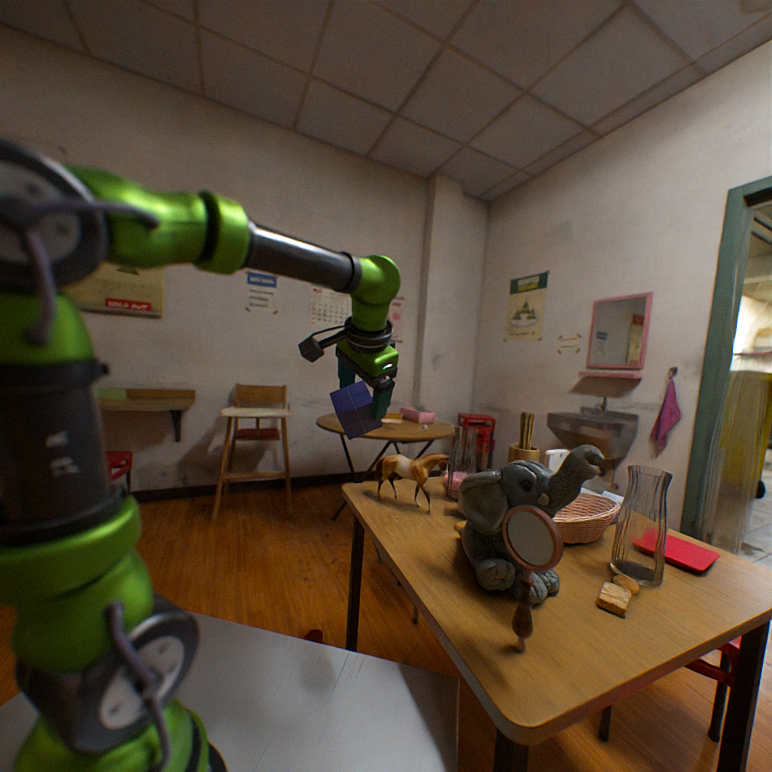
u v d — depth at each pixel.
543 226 2.872
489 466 3.086
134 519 0.238
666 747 1.011
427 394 3.210
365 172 2.876
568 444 2.349
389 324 0.498
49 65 1.976
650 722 1.082
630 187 2.253
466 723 1.041
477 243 3.471
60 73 2.000
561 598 0.547
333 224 2.801
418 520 0.792
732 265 1.783
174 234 0.231
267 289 2.624
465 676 0.414
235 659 0.496
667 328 2.041
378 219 2.970
